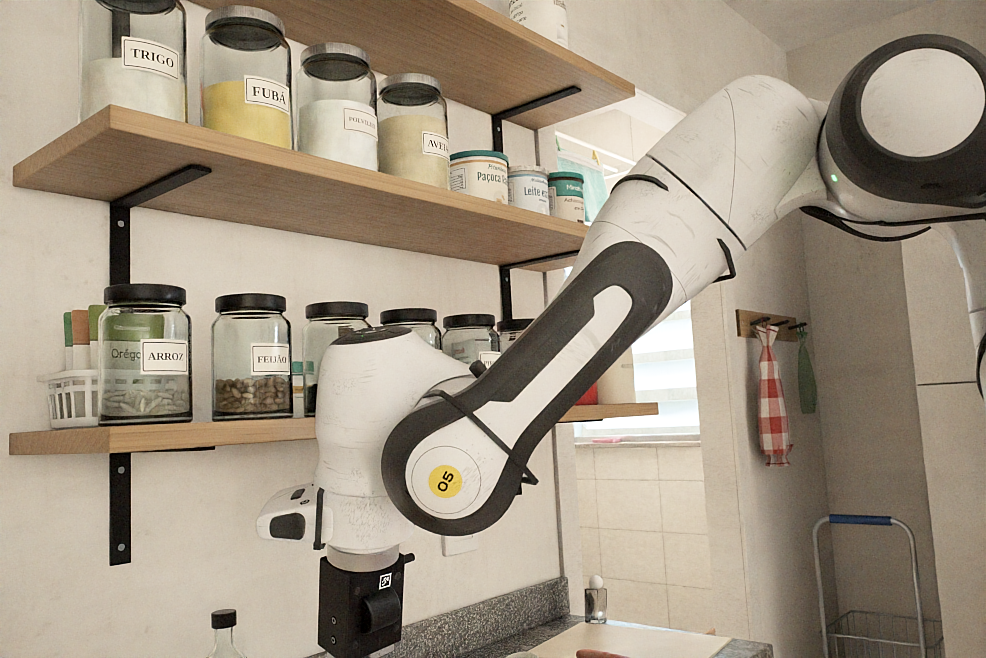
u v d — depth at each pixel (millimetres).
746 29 2666
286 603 1118
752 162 574
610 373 1414
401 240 1284
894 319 2650
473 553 1410
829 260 2796
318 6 1133
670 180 587
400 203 1063
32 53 942
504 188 1323
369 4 1135
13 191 910
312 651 1141
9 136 914
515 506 1510
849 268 2751
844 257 2763
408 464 558
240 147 852
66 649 900
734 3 2558
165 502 1004
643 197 591
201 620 1022
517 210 1205
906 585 2588
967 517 2127
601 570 3328
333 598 687
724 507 2253
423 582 1314
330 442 652
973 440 2126
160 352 783
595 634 1396
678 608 3094
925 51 493
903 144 491
